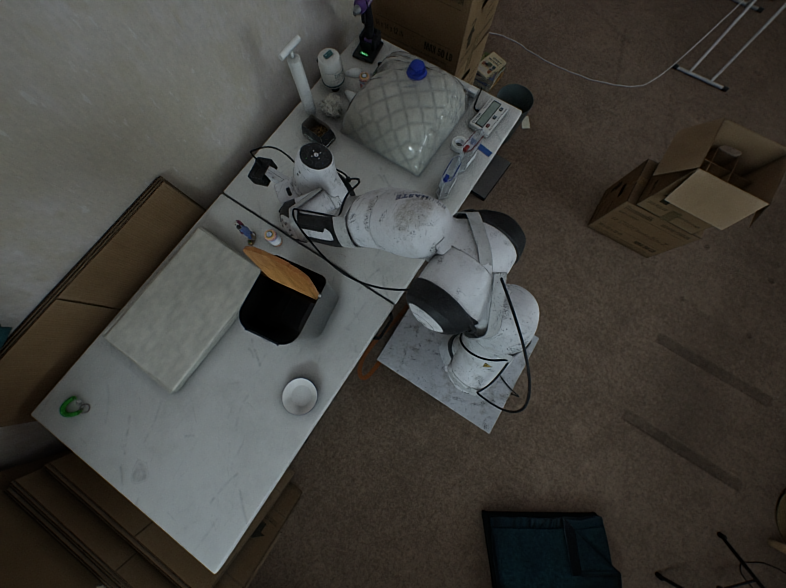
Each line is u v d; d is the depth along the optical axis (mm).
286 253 946
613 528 1408
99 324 940
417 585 1365
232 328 895
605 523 1413
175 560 907
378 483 1459
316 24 1068
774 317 1621
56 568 802
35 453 1054
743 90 1948
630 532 1404
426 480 1460
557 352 1590
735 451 1477
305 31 1044
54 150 654
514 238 402
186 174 955
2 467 974
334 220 481
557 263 1700
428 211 382
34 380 862
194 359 848
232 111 972
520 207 1779
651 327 1615
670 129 1889
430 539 1405
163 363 846
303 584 1370
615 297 1653
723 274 1677
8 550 778
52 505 887
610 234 1699
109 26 621
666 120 1904
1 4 498
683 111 1917
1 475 917
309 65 1146
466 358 610
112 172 773
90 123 681
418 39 1190
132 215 850
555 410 1526
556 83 1975
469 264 384
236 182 1004
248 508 789
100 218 809
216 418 839
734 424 1504
